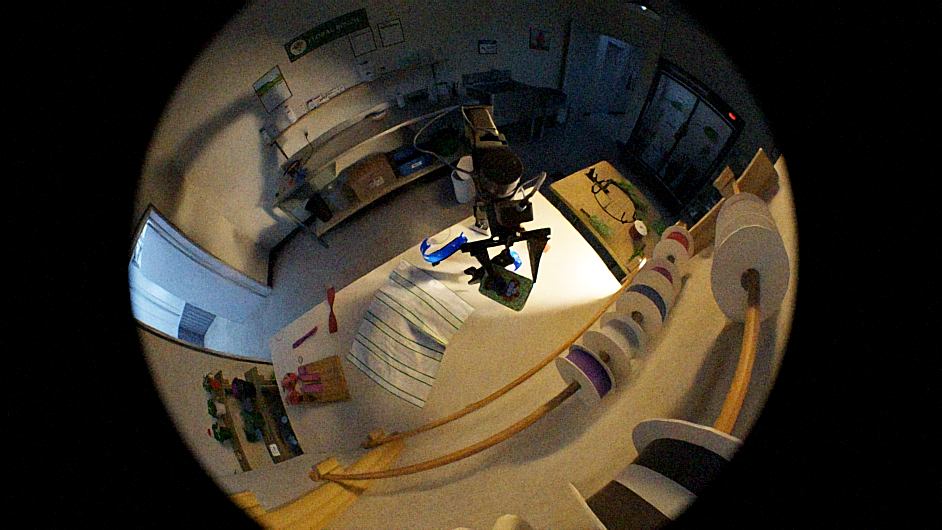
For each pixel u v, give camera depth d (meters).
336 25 0.514
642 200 0.779
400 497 0.109
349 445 0.385
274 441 0.413
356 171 1.711
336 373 0.503
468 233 0.734
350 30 0.641
